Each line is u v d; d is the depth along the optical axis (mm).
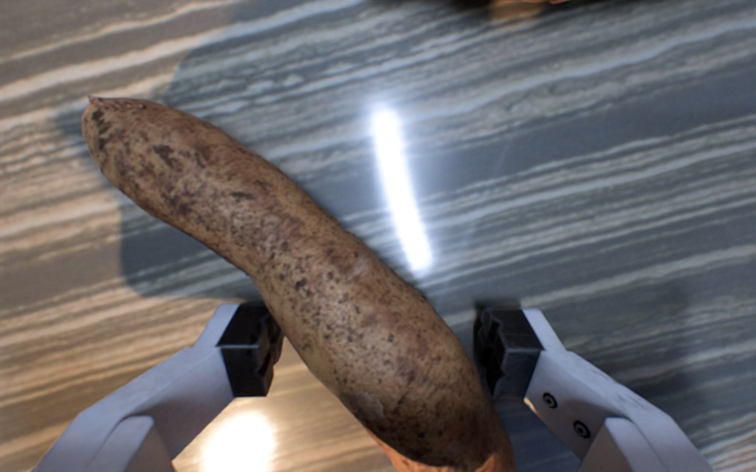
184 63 93
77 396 100
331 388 74
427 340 74
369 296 74
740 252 102
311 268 72
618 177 99
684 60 96
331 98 95
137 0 91
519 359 79
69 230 96
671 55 96
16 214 95
